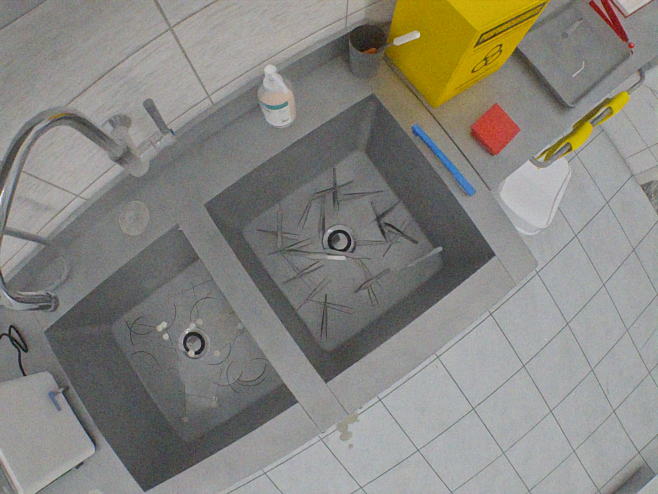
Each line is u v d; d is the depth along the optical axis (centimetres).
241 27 52.4
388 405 152.6
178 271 96.0
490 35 51.8
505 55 67.8
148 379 93.5
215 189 71.4
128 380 87.8
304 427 66.0
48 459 50.5
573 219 163.4
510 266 70.0
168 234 72.1
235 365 94.4
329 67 74.9
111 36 38.0
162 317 95.7
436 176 73.4
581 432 149.9
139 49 43.2
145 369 93.8
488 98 74.5
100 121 49.8
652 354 154.7
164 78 51.7
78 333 79.6
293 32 61.4
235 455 65.0
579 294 158.8
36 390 57.8
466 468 148.5
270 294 79.5
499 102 74.4
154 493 63.4
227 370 94.0
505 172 72.4
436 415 152.0
